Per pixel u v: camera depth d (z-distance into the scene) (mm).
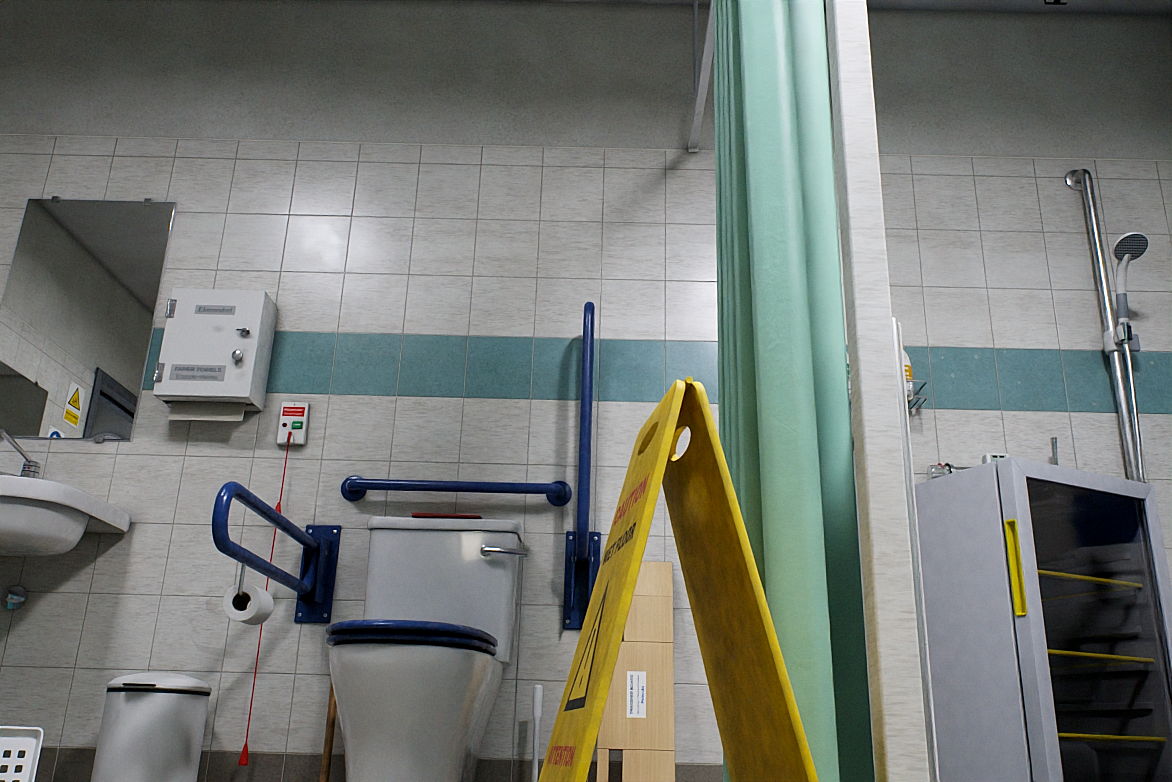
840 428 1426
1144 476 2947
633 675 2674
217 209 3241
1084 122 3372
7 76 3418
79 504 2580
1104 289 3071
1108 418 3008
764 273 1434
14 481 2465
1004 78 3432
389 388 3032
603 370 3055
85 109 3374
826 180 1566
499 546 2673
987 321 3116
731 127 1622
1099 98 3405
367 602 2629
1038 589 2115
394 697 2080
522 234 3214
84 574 2836
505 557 2664
